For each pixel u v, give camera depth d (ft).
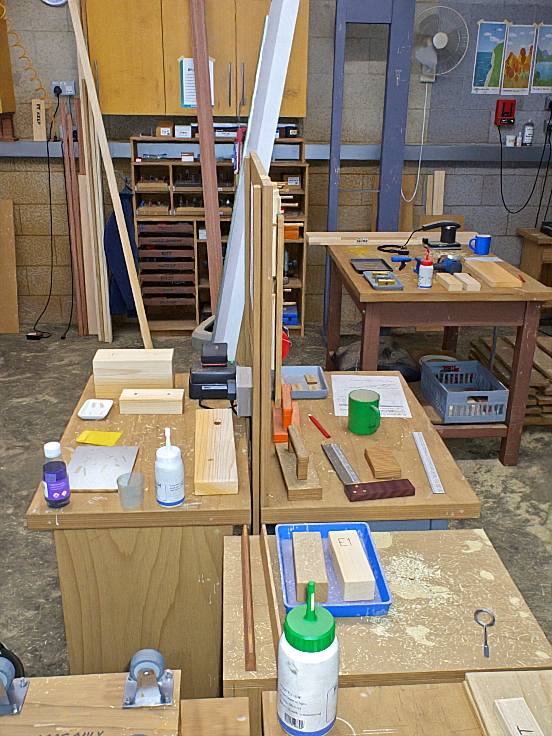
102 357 6.583
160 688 3.370
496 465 11.246
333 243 12.948
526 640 4.003
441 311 10.246
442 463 5.567
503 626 4.105
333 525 4.853
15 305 16.819
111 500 4.996
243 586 4.345
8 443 11.695
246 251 6.530
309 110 16.266
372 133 16.547
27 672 7.129
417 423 6.234
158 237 15.942
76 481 5.174
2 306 16.800
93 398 6.632
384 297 9.938
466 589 4.407
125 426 6.093
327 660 3.215
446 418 10.961
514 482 10.752
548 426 12.597
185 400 6.621
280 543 4.789
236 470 5.207
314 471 5.243
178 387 6.907
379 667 3.799
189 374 7.226
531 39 16.044
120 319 17.749
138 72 14.766
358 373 7.320
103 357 6.584
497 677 3.631
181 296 16.888
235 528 9.524
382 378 7.197
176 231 15.882
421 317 10.258
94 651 5.474
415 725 3.454
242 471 5.404
